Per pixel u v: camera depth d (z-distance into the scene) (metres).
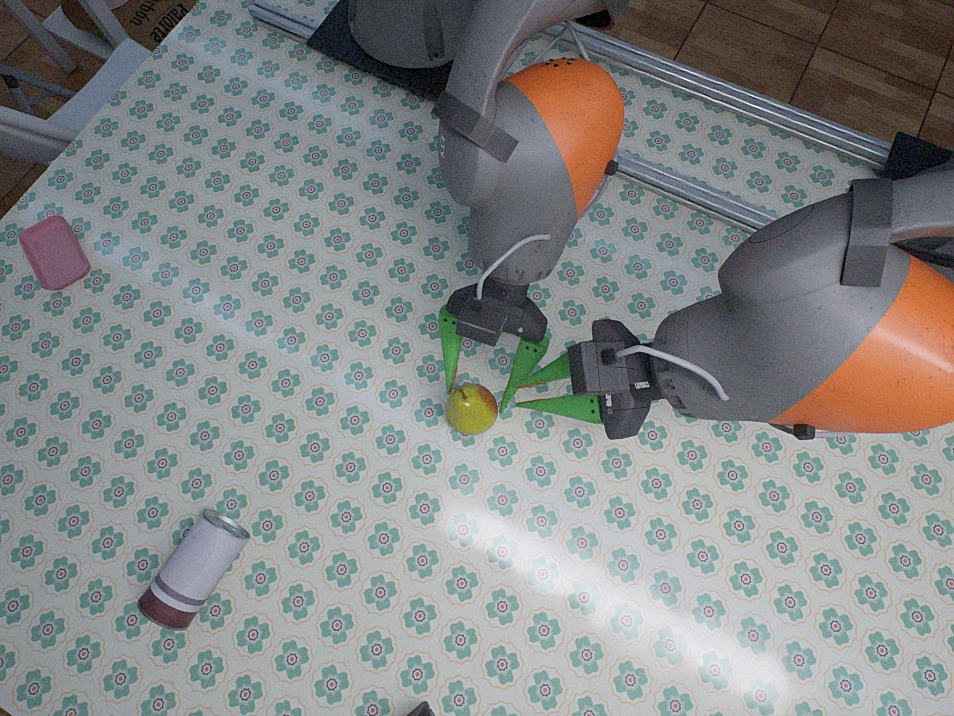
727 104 0.898
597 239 0.835
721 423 0.745
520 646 0.661
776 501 0.712
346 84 0.933
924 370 0.318
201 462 0.733
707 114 0.907
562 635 0.664
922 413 0.331
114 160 0.888
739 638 0.662
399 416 0.751
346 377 0.769
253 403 0.759
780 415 0.385
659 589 0.680
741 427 0.743
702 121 0.903
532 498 0.715
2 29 2.086
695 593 0.678
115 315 0.802
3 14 2.110
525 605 0.675
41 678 0.654
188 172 0.879
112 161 0.887
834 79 1.980
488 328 0.504
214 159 0.887
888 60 2.006
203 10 0.989
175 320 0.799
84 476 0.729
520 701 0.643
